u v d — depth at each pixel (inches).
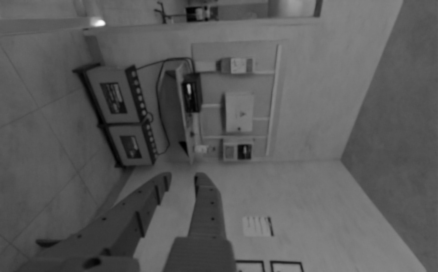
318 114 81.56
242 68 69.85
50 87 55.39
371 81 72.79
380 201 69.49
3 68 44.11
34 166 50.56
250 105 76.47
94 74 64.11
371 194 73.76
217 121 85.00
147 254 61.22
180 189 83.63
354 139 83.12
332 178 84.53
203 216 3.20
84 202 67.69
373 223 66.23
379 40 65.62
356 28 64.02
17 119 46.79
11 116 45.49
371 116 73.06
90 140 71.11
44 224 53.12
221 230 2.93
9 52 45.37
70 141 62.06
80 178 66.03
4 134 44.05
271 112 80.66
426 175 53.42
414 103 56.40
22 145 47.74
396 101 62.26
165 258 59.94
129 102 69.11
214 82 75.62
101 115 71.19
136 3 109.22
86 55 69.69
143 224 3.51
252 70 70.08
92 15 18.47
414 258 56.77
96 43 69.97
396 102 62.26
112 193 82.98
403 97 59.81
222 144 91.58
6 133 44.43
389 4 60.23
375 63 69.61
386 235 62.64
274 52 68.65
